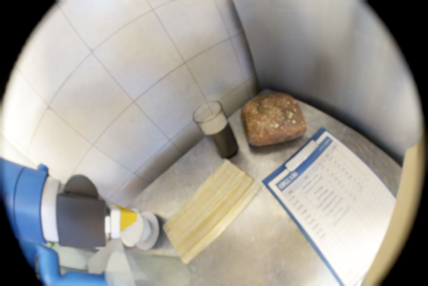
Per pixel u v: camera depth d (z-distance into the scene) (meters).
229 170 0.327
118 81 0.301
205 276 0.212
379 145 0.188
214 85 0.478
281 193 0.252
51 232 0.051
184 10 0.267
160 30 0.277
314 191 0.222
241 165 0.332
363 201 0.155
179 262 0.247
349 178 0.194
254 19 0.277
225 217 0.266
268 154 0.318
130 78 0.316
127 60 0.282
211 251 0.242
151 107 0.401
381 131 0.168
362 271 0.082
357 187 0.176
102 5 0.144
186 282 0.213
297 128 0.275
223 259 0.224
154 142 0.475
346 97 0.227
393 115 0.117
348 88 0.206
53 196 0.063
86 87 0.252
